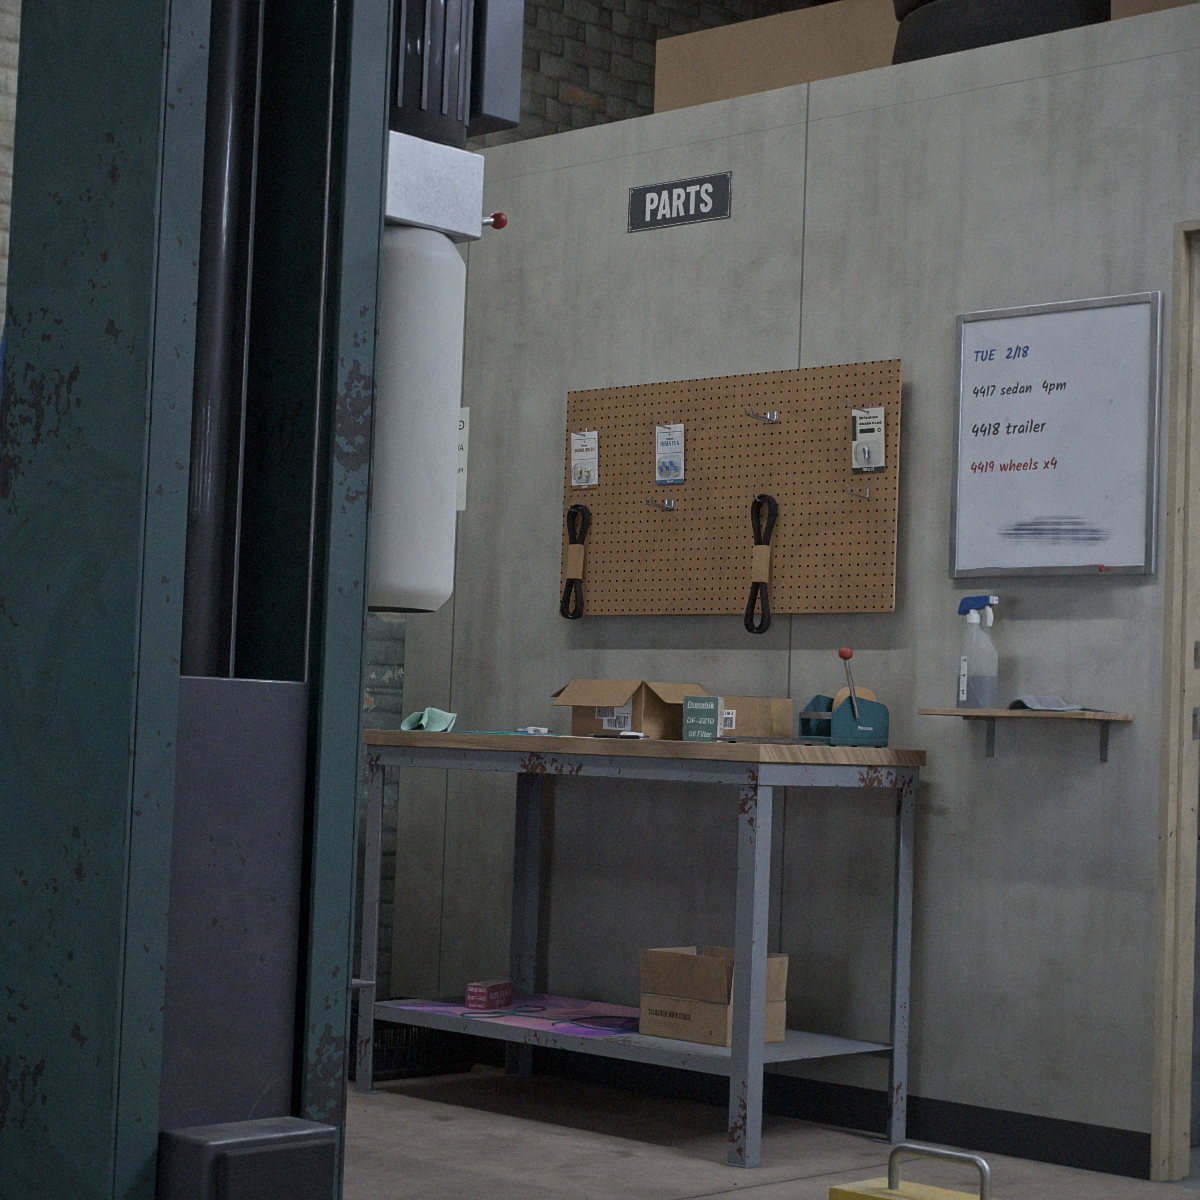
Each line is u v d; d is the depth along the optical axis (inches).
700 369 244.80
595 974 249.30
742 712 224.11
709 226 245.24
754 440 236.43
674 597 242.33
